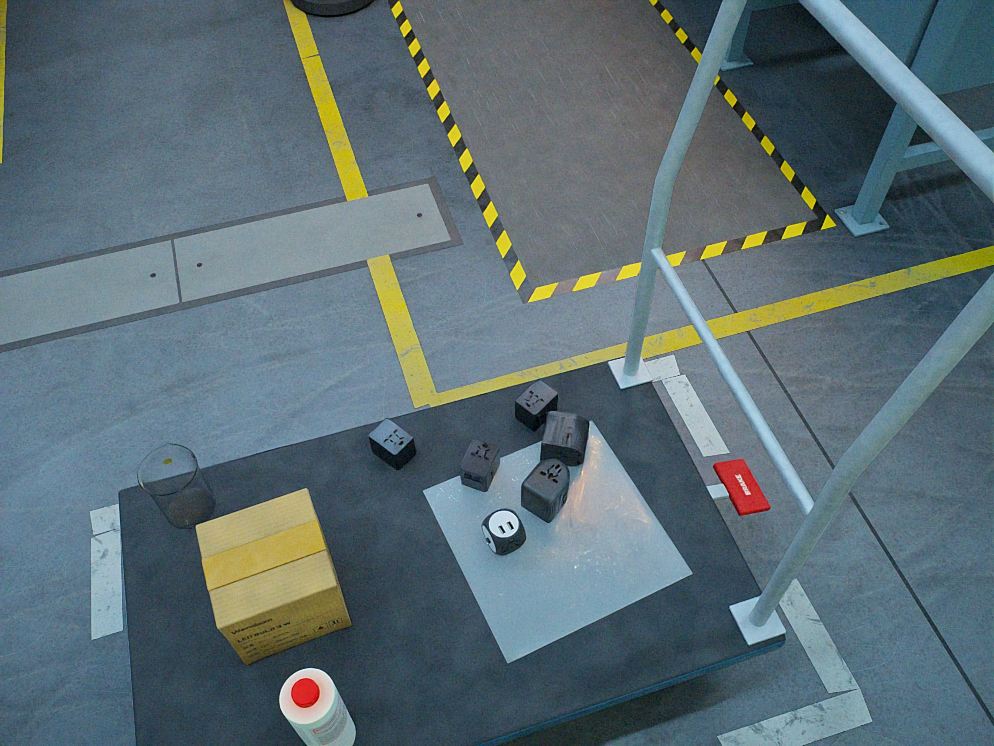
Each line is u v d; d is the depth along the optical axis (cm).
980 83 179.1
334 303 185.5
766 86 229.5
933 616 143.8
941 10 157.9
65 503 157.5
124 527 132.5
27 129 221.2
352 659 120.3
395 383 172.9
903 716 134.4
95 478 160.6
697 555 129.1
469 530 131.8
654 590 125.9
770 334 179.6
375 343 179.0
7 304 185.9
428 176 209.3
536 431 142.2
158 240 197.1
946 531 152.9
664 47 239.4
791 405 169.1
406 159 213.1
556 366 175.0
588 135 217.2
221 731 114.7
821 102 225.3
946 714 134.5
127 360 176.8
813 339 178.8
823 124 219.9
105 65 237.3
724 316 182.5
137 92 230.0
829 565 149.3
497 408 145.0
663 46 239.7
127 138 218.7
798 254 193.1
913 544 151.5
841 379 172.7
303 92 229.4
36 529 154.5
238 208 203.2
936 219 199.4
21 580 148.8
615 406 145.0
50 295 187.3
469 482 134.9
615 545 130.1
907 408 80.0
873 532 152.9
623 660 119.9
